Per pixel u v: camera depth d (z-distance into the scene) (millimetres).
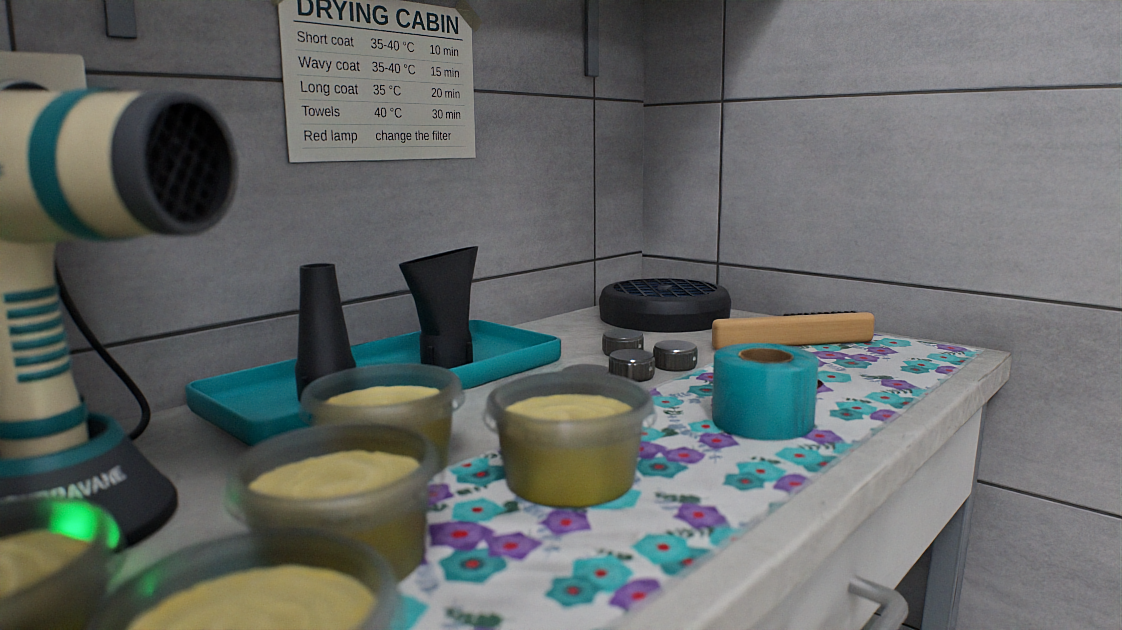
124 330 553
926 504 589
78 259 523
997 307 727
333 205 669
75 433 372
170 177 314
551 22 835
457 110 753
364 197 692
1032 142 681
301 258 654
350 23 651
